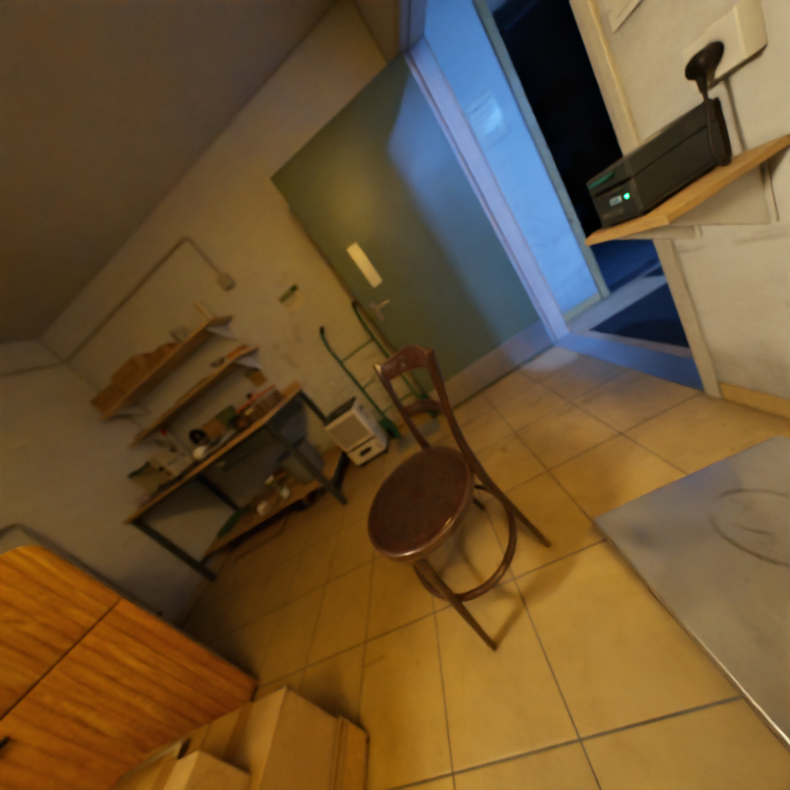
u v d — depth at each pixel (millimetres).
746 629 469
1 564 778
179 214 1868
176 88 1354
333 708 876
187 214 1868
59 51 1015
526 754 571
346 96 1633
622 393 1189
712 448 812
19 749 697
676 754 474
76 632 827
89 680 812
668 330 1324
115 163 1465
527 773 552
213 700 987
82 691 796
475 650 770
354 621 1090
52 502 1763
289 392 2319
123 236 1893
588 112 4038
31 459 1793
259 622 1445
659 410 1017
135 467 2260
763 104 473
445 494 733
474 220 1628
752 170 520
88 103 1190
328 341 2166
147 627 935
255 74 1542
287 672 1090
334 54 1568
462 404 2035
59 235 1599
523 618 761
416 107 1447
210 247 1938
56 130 1198
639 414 1055
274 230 1893
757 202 538
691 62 472
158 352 2009
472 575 948
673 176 553
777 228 552
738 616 485
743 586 508
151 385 2250
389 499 876
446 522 648
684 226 678
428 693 756
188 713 930
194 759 499
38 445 1857
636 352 1339
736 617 485
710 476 673
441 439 1813
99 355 2240
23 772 690
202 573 2182
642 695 543
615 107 666
